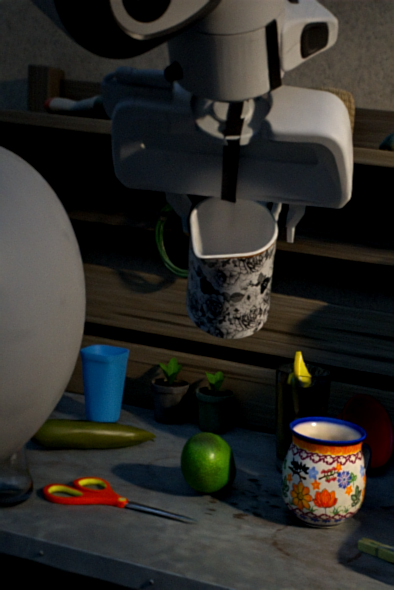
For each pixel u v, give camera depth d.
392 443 1.135
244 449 1.153
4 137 1.192
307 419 0.951
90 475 0.986
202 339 1.243
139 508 0.895
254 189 0.639
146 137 0.613
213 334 0.693
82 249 1.370
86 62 1.310
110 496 0.908
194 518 0.900
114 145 0.618
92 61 1.307
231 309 0.674
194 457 0.919
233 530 0.881
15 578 0.873
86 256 1.370
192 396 1.265
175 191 0.646
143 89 0.596
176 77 0.550
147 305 1.259
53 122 1.113
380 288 1.241
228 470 0.946
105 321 1.284
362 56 1.190
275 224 0.669
